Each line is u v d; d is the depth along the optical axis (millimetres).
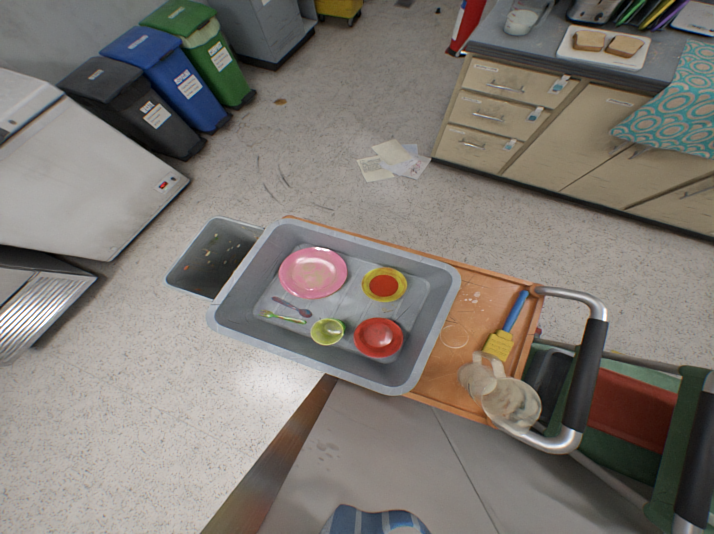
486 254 1615
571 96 1039
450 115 1331
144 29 1460
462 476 513
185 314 1555
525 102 1118
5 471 1323
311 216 1742
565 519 501
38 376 1467
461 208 1724
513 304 658
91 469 1314
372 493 373
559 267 1573
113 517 1247
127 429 1367
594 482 761
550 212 1694
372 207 1749
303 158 1899
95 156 1282
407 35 2297
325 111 2040
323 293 659
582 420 478
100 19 1431
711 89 834
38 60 1325
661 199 1349
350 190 1798
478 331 640
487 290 672
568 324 1465
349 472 399
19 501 1280
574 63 898
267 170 1875
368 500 357
